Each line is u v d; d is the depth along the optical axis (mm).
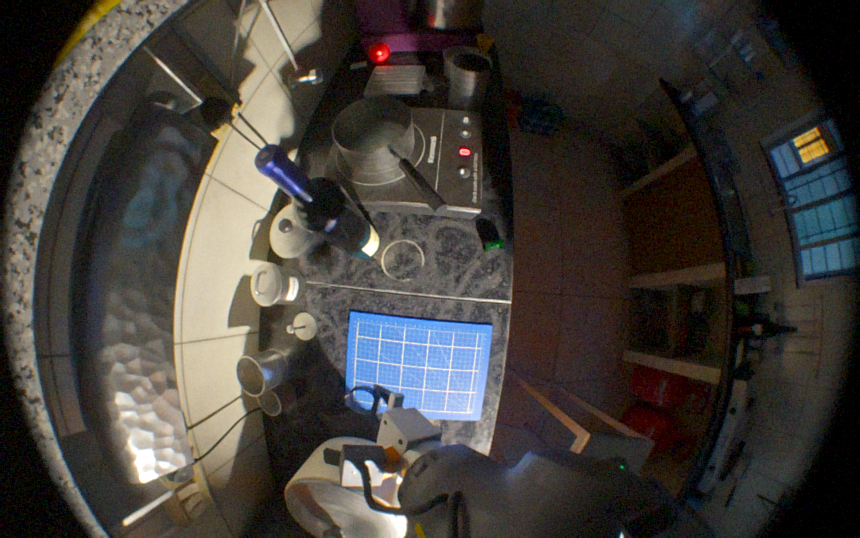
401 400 246
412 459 166
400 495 136
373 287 446
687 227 748
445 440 402
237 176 313
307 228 241
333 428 403
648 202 1060
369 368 421
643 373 1081
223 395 289
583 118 1328
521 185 1376
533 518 70
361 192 408
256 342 416
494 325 436
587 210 1361
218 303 304
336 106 514
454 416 408
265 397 364
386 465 159
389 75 513
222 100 184
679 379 783
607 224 1349
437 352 426
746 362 387
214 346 287
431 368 422
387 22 425
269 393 382
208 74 148
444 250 456
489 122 503
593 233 1338
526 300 1276
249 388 286
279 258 453
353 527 205
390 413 222
